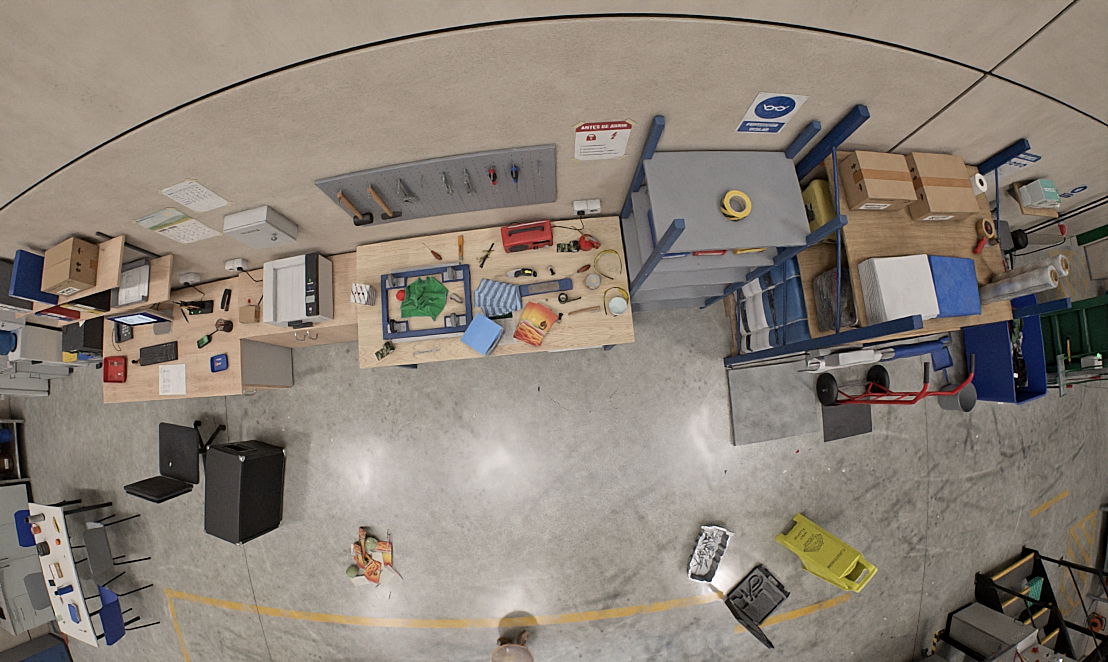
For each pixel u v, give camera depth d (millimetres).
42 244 1465
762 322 2830
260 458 2928
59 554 2439
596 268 2522
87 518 3193
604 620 3162
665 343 3383
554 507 3260
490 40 1110
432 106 1388
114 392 2608
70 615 2307
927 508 3218
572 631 3153
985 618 2683
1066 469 3209
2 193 946
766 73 1297
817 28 1056
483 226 2568
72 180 1128
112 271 1659
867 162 1633
